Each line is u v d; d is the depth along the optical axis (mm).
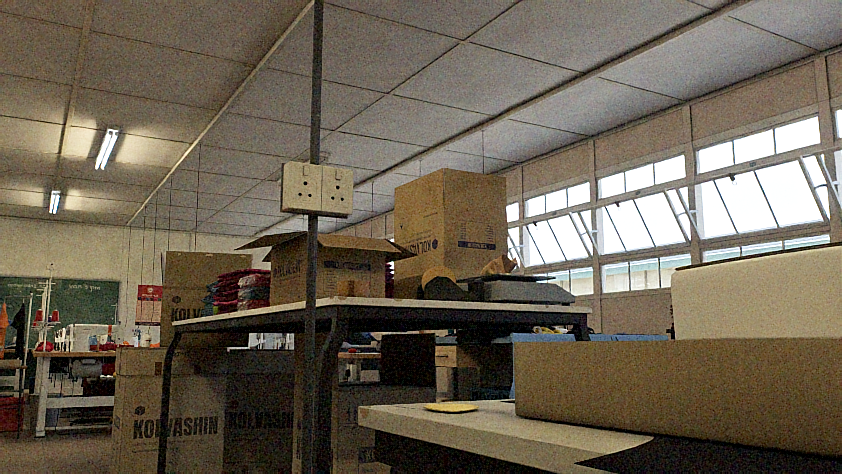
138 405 3777
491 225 2600
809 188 4848
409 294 2672
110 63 5253
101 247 12174
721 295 640
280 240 2436
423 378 3037
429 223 2581
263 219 11761
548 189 7592
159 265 12631
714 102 5800
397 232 2805
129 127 6799
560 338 4623
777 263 584
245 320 2606
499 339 4539
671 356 424
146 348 3841
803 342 355
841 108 4868
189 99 6020
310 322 1630
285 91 5825
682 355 417
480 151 7612
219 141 7260
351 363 5638
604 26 4627
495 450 455
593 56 5107
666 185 6161
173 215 11416
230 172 8563
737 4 4270
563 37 4793
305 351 1620
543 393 519
